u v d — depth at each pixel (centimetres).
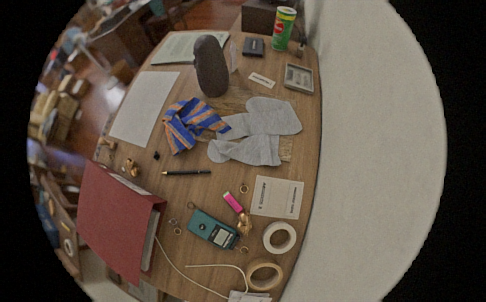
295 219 33.6
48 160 130.7
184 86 45.3
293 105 42.0
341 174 26.5
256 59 47.9
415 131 9.0
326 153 35.8
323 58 44.2
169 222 33.9
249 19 53.9
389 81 13.7
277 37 43.8
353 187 21.3
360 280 9.9
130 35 122.4
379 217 12.7
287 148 38.4
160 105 43.5
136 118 42.7
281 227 31.0
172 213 34.6
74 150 133.4
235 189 36.2
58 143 114.7
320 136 41.7
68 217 40.6
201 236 30.9
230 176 37.1
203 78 34.6
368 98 20.0
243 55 48.5
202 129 40.0
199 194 36.0
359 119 23.0
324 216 28.1
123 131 41.6
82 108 154.2
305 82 44.2
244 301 24.1
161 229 33.3
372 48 16.6
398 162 11.8
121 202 28.2
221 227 31.5
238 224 31.5
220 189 36.3
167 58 48.6
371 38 16.1
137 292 46.1
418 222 5.8
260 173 37.1
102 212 27.2
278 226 31.1
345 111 28.8
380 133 16.5
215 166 37.9
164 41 54.6
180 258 31.0
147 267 28.6
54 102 96.9
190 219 32.5
